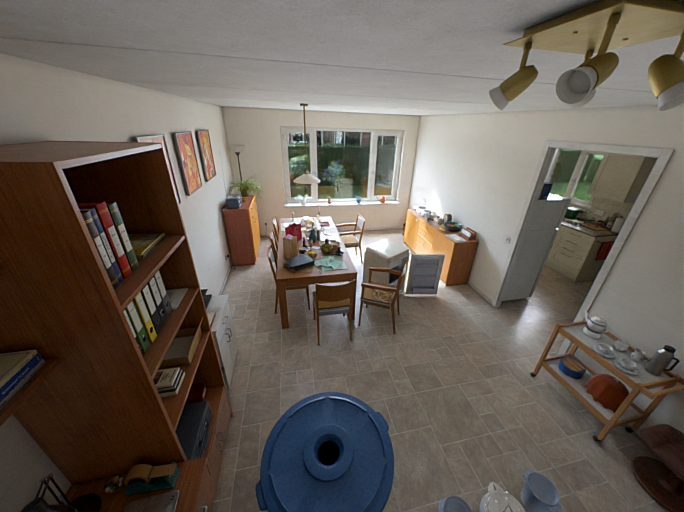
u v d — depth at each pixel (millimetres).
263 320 3546
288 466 1328
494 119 3740
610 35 475
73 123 1452
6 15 664
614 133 2386
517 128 3380
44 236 807
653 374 2098
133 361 1066
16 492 1046
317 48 857
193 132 3336
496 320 3706
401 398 2598
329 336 3321
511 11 537
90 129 1576
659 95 544
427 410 2497
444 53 861
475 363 3016
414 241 5461
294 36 745
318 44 813
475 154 4165
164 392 1457
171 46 898
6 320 890
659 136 2100
